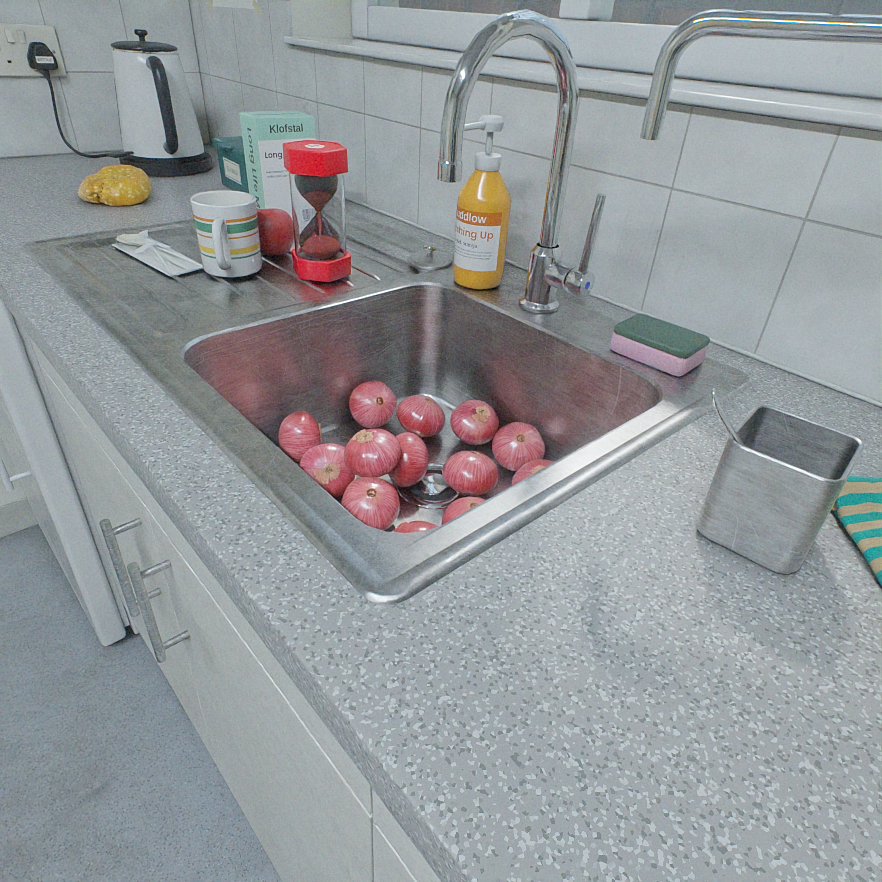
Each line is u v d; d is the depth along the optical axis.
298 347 0.780
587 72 0.826
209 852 1.091
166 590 0.834
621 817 0.300
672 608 0.408
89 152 1.416
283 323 0.752
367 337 0.846
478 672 0.360
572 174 0.822
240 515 0.459
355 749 0.339
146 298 0.784
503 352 0.817
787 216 0.649
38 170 1.259
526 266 0.935
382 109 1.056
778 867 0.287
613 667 0.368
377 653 0.367
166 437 0.535
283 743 0.611
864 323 0.631
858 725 0.347
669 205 0.738
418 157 1.030
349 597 0.401
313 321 0.779
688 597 0.416
